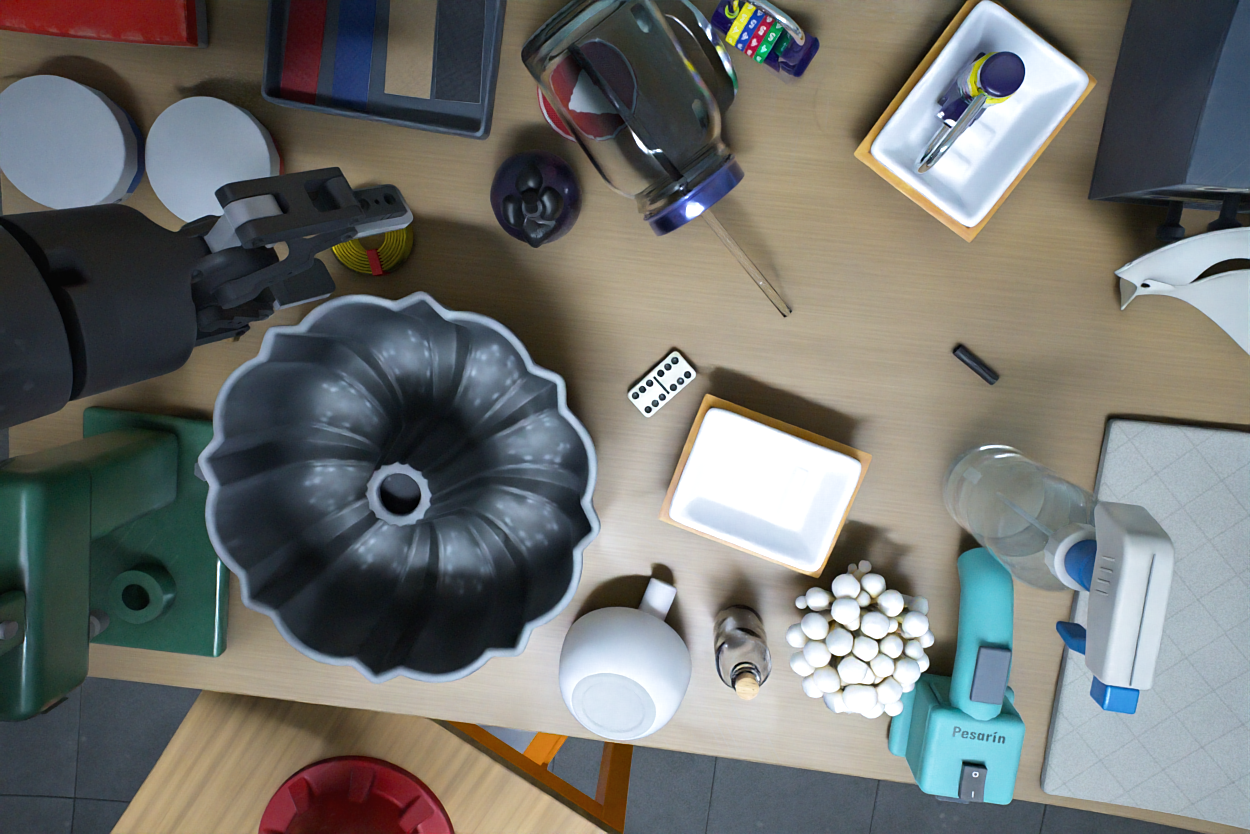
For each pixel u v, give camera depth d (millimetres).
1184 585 643
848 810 1656
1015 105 583
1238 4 480
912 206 622
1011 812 1636
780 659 684
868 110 613
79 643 575
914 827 1653
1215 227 536
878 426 649
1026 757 686
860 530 663
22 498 519
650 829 1687
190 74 637
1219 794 668
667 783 1669
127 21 600
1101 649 441
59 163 619
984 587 614
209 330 430
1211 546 637
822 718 690
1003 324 631
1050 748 674
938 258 626
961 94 556
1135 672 435
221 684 717
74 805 1752
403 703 710
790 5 604
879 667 600
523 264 645
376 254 634
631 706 628
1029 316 629
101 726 1719
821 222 627
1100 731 666
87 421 669
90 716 1716
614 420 661
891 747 673
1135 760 668
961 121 528
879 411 647
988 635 606
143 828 963
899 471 654
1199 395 632
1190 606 646
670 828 1685
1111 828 1629
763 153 622
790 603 676
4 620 512
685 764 1661
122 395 680
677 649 643
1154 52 551
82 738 1725
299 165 643
